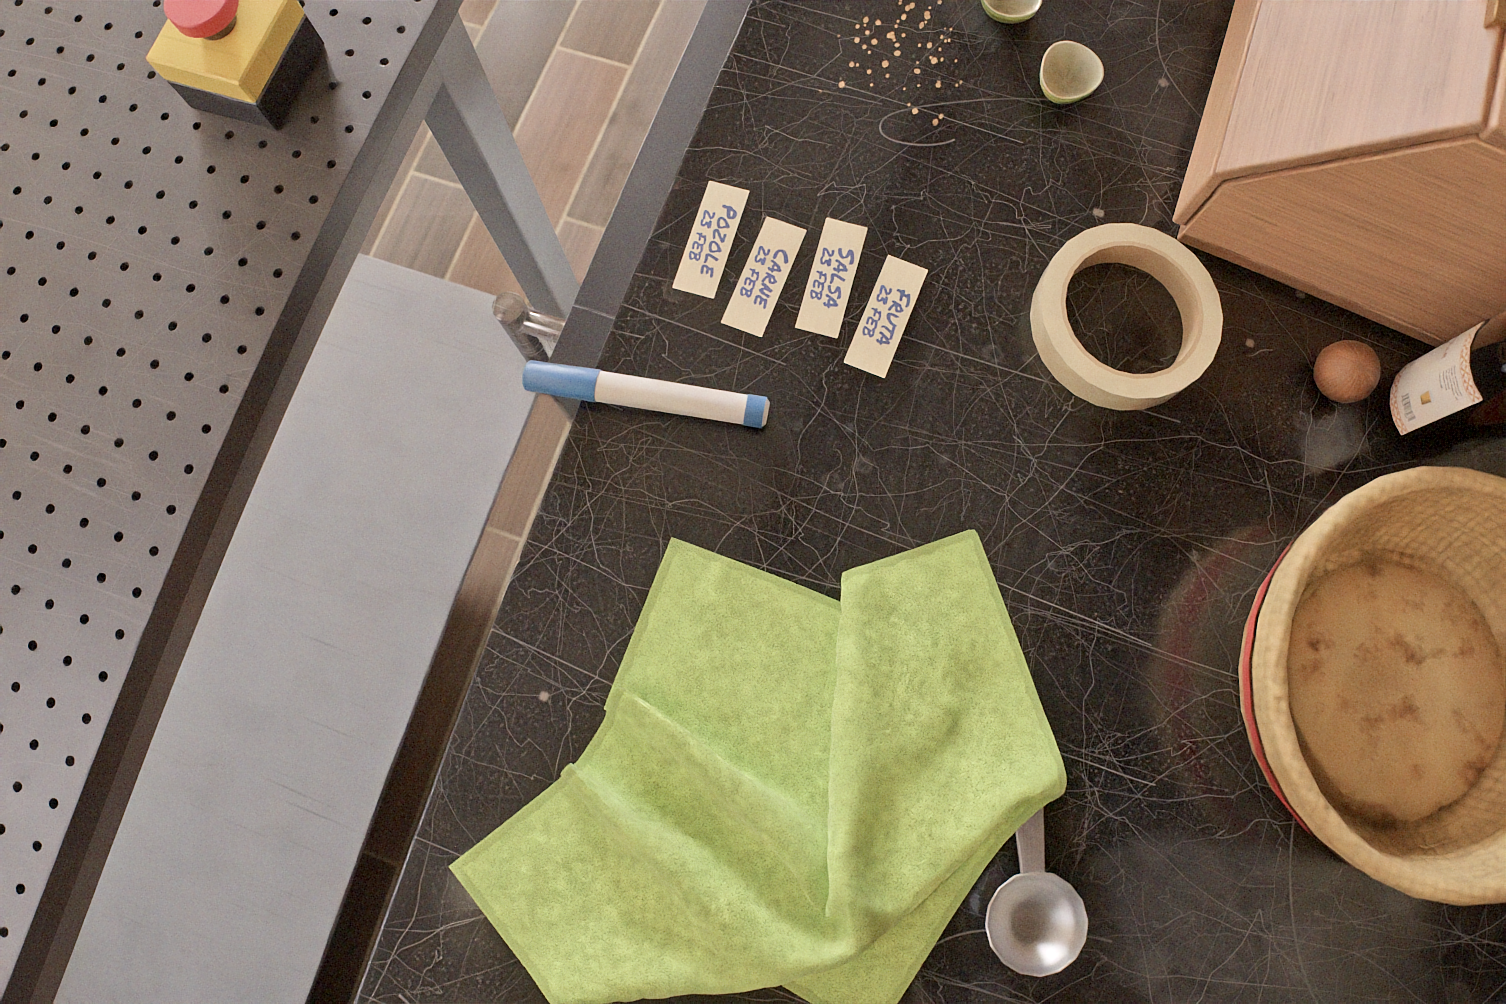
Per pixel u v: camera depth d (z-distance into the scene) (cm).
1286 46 50.1
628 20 164.4
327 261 61.0
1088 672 53.9
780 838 49.6
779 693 53.4
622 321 57.4
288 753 119.3
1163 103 60.4
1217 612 54.6
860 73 60.5
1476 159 41.7
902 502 55.6
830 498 55.6
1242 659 51.3
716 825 52.1
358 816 118.0
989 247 58.4
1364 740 52.1
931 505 55.6
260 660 121.3
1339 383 54.1
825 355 57.1
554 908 51.2
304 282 59.1
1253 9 53.6
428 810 52.3
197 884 116.2
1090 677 53.9
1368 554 54.7
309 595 122.9
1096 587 54.8
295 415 127.2
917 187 59.1
